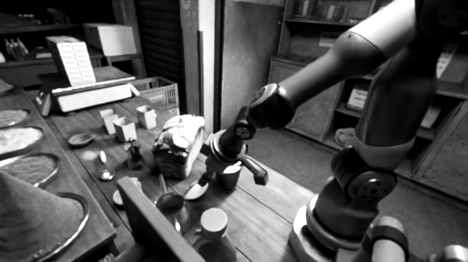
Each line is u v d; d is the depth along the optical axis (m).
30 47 4.562
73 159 0.641
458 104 1.344
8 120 0.610
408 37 0.208
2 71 1.359
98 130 0.798
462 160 1.403
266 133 2.346
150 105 1.031
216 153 0.357
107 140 0.742
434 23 0.197
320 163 1.914
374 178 0.290
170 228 0.202
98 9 7.666
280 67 2.074
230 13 1.550
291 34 2.223
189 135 0.560
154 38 2.106
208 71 1.604
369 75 1.626
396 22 0.206
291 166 1.852
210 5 1.390
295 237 0.416
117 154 0.675
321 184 1.671
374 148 0.276
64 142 0.716
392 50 0.216
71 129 0.793
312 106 1.989
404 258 0.137
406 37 0.208
